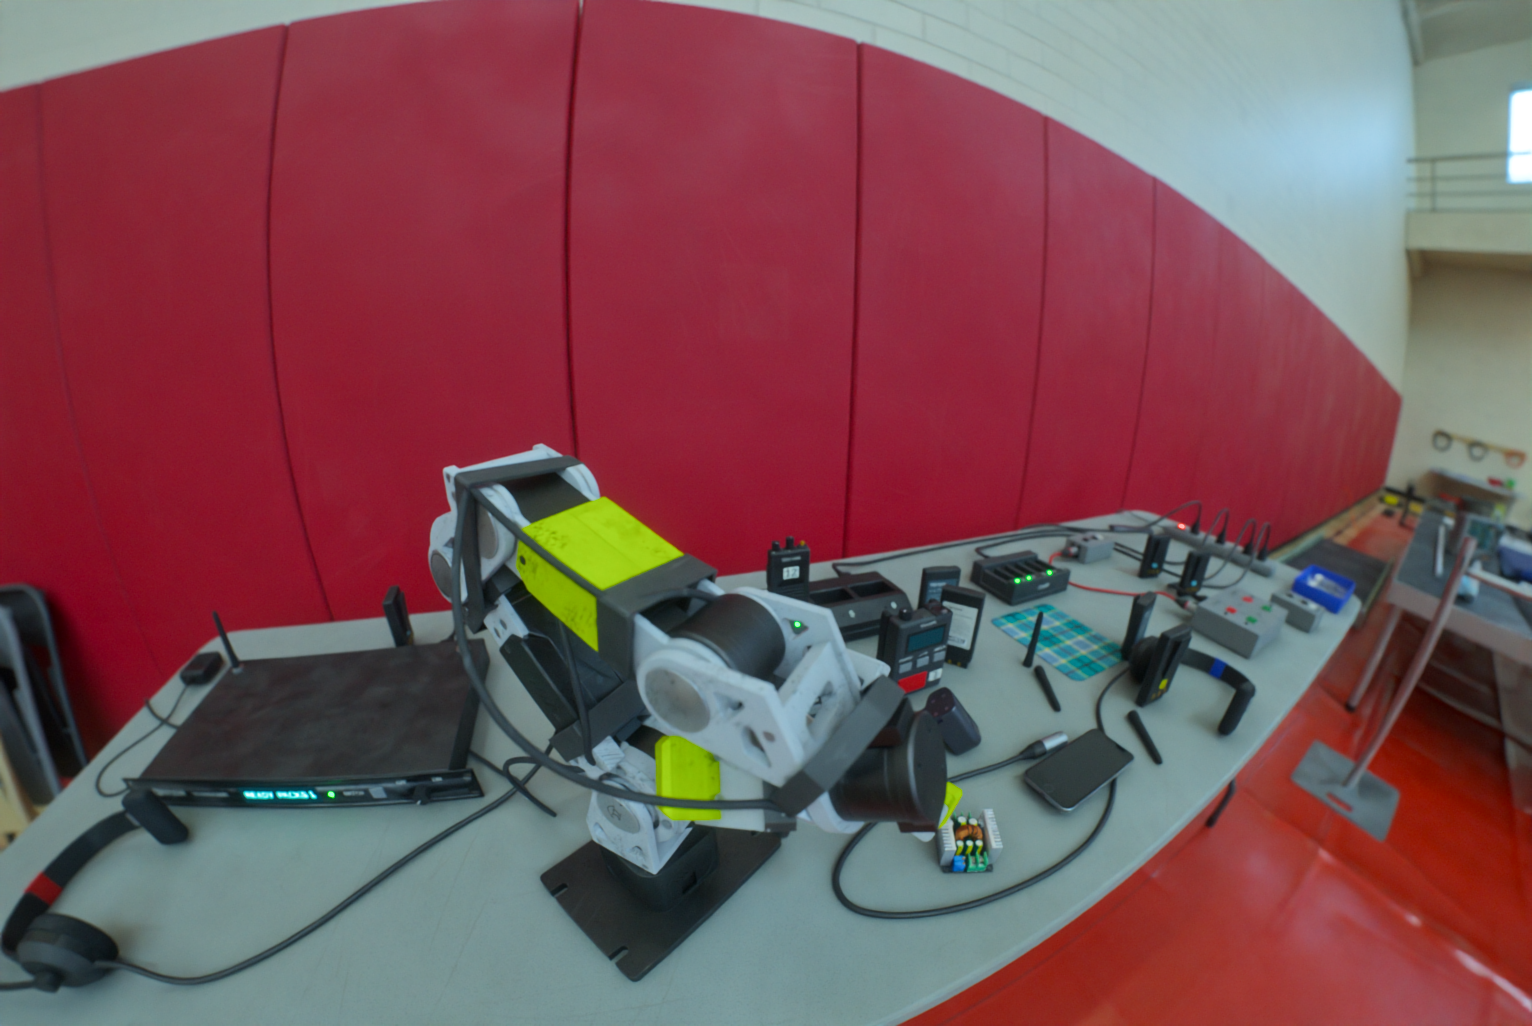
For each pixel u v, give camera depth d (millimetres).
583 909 314
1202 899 796
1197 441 1792
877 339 1096
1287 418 2256
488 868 340
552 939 290
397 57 541
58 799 195
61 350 391
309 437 717
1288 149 1684
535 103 683
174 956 150
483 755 470
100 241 376
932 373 1178
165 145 385
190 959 156
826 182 933
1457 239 2996
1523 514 3325
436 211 690
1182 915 774
